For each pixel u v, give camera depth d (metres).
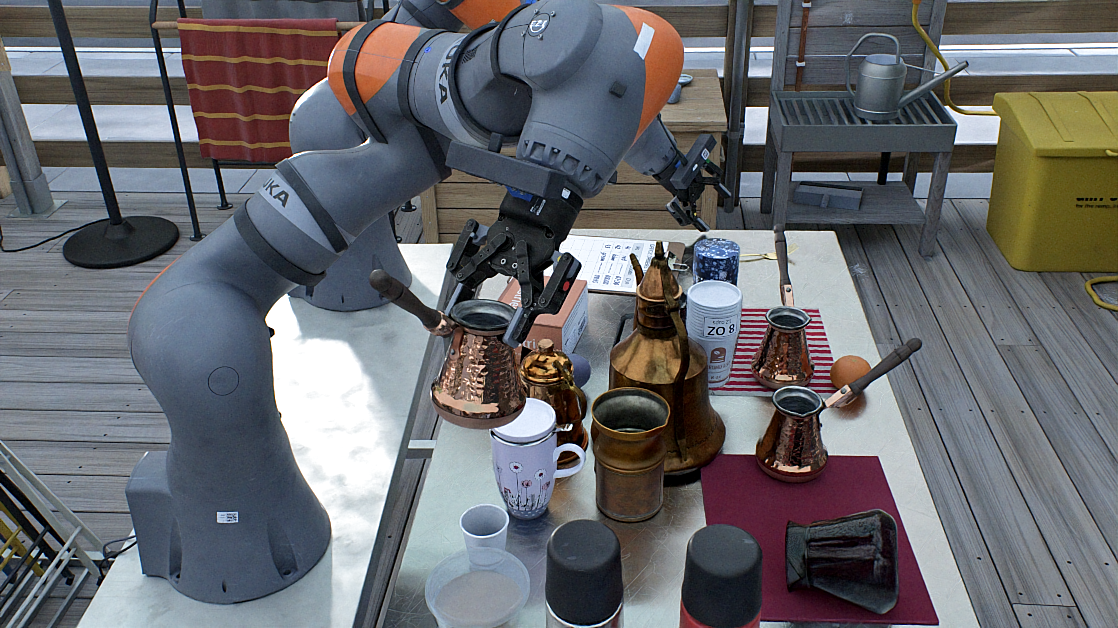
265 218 1.285
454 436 1.512
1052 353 3.220
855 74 3.865
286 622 1.392
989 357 3.209
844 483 1.394
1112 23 3.791
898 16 3.746
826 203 3.751
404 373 1.915
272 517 1.421
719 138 3.455
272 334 1.393
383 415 1.800
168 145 4.323
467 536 1.246
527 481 1.299
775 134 3.763
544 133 0.988
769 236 2.064
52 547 2.571
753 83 3.998
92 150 3.837
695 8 3.868
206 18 3.868
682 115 3.465
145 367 1.272
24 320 3.558
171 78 4.169
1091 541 2.501
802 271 1.931
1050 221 3.563
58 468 2.844
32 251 4.026
